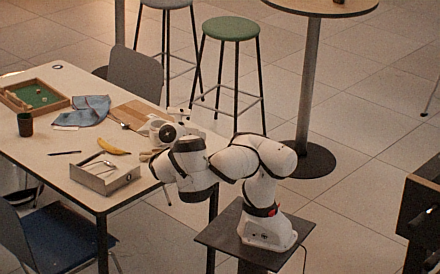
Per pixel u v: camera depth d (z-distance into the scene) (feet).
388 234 12.943
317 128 16.182
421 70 19.172
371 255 12.411
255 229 8.924
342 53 19.896
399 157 15.263
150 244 12.399
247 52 19.644
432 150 15.580
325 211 13.466
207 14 21.988
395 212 13.537
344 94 17.716
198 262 12.051
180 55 19.270
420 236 9.373
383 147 15.593
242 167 7.966
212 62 18.978
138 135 10.624
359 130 16.192
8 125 10.700
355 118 16.673
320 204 13.654
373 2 13.025
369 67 19.175
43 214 10.495
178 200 13.554
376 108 17.154
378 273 12.011
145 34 20.411
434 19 22.580
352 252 12.460
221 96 17.315
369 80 18.477
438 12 23.157
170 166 8.024
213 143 10.526
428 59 19.830
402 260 12.330
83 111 10.996
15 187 12.953
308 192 13.982
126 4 22.427
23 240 8.922
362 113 16.902
